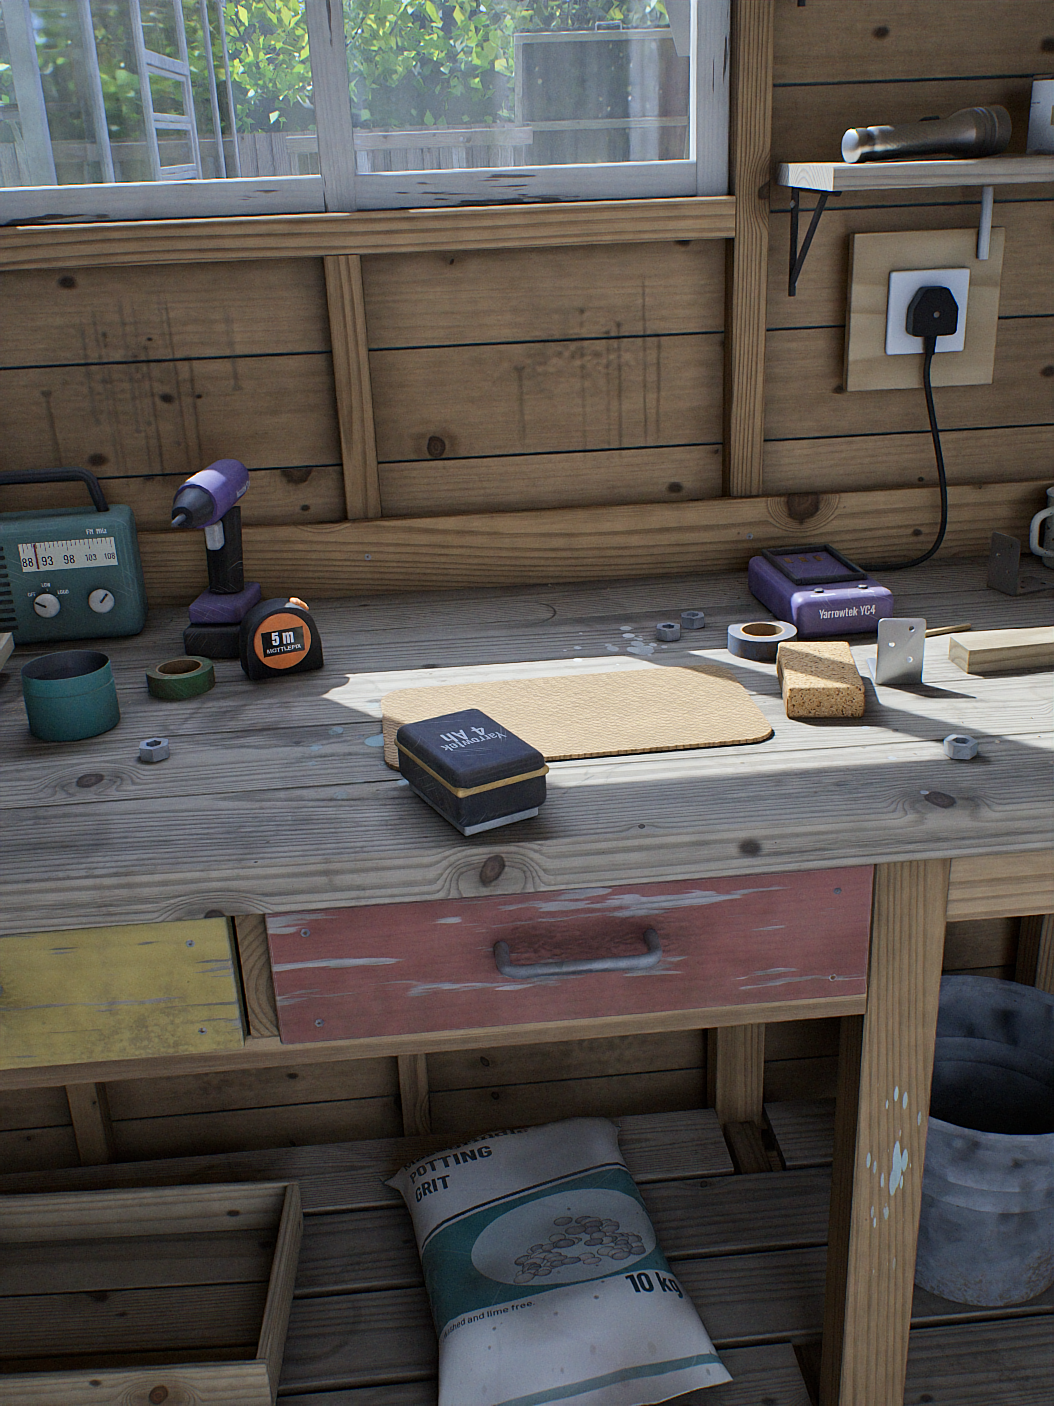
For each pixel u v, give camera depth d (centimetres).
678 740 110.7
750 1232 156.6
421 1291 150.4
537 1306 136.3
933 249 142.6
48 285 141.6
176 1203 157.0
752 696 119.8
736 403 148.6
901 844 99.4
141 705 123.0
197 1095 181.1
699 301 148.5
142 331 144.2
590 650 131.9
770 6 134.1
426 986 101.5
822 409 154.3
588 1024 107.0
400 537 148.6
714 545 152.4
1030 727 111.6
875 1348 123.2
